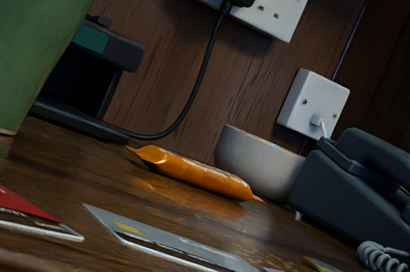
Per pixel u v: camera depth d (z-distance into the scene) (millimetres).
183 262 394
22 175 439
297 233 712
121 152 756
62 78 861
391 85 1154
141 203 515
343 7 1109
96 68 848
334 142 874
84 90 852
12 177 422
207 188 735
